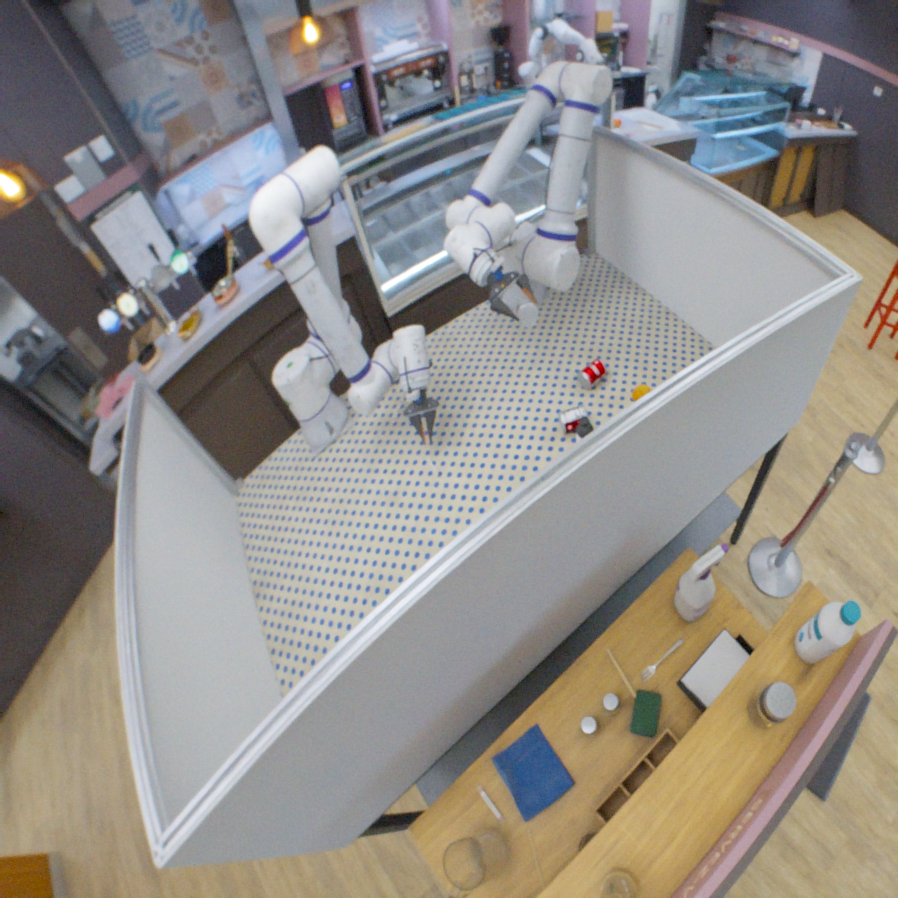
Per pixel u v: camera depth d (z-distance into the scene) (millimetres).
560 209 1245
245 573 930
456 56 2419
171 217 1246
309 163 590
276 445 1615
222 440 1303
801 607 817
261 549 992
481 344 1473
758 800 614
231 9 864
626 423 672
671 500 1033
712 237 1317
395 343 1032
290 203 581
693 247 1404
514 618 771
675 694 1025
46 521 911
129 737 287
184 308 1538
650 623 1091
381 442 1230
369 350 1831
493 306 1061
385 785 734
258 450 1525
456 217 1045
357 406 1034
